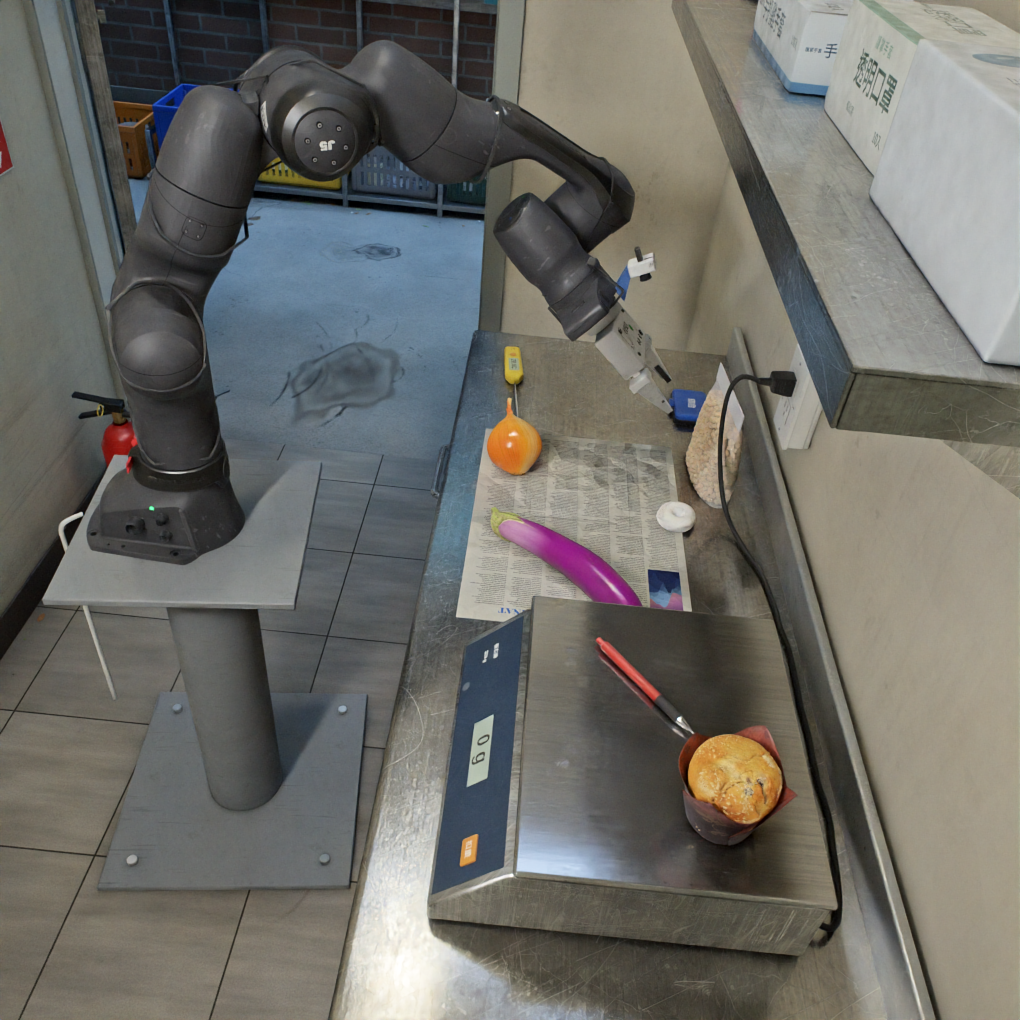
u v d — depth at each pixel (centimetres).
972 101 46.2
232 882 162.8
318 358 310.1
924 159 51.3
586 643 93.1
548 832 76.0
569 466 135.9
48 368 207.1
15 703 190.4
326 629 213.7
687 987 77.8
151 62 427.2
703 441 130.7
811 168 63.4
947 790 75.3
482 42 412.4
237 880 163.1
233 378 295.8
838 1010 77.3
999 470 50.0
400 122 104.9
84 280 219.5
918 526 85.7
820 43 76.9
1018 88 45.5
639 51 182.1
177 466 122.4
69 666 199.1
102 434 237.2
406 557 235.4
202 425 120.6
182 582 126.0
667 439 143.8
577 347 165.0
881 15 64.8
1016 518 69.1
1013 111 42.0
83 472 228.9
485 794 82.9
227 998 148.7
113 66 429.4
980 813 69.9
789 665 107.9
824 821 91.6
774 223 57.6
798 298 50.7
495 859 76.5
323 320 331.4
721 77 82.2
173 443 119.8
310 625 214.2
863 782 88.5
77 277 216.0
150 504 125.7
